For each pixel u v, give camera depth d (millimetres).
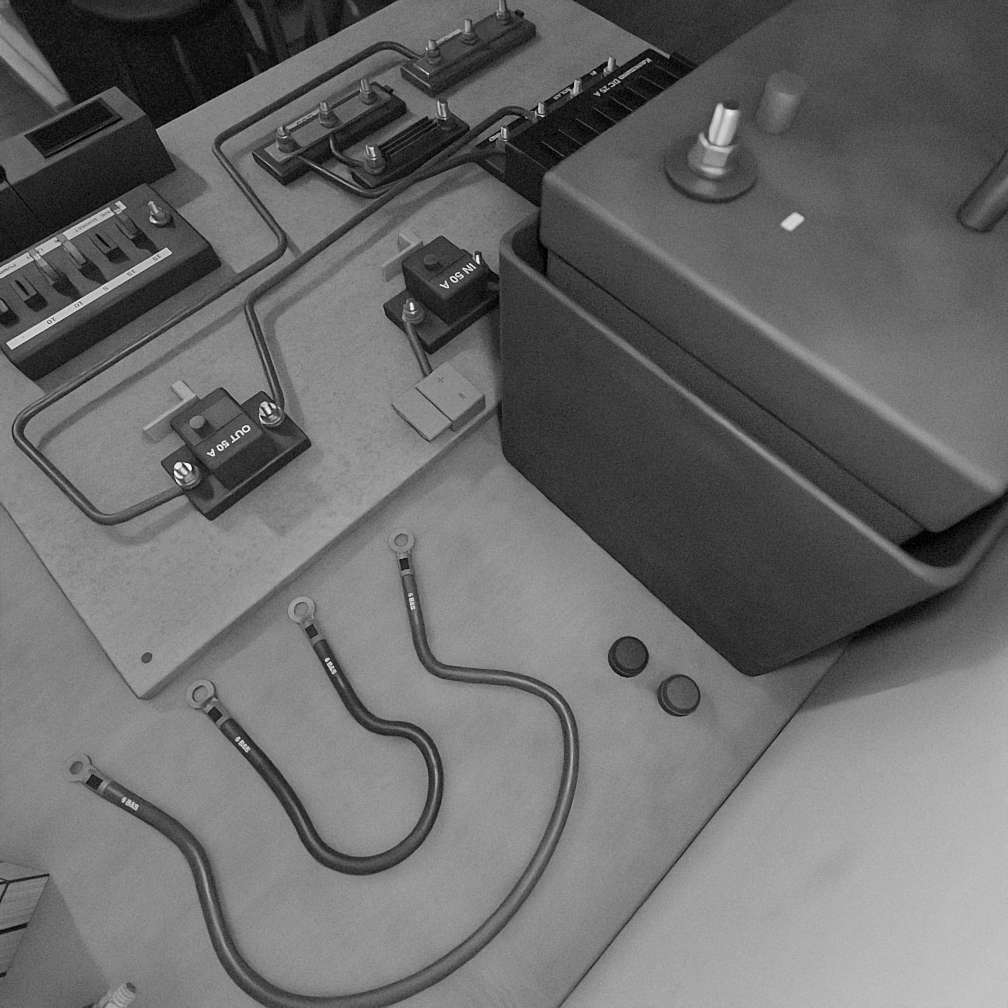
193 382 411
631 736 331
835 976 145
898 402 178
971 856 138
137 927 297
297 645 352
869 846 175
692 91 235
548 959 291
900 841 165
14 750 330
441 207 476
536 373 288
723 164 208
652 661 347
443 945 294
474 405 386
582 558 372
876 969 135
